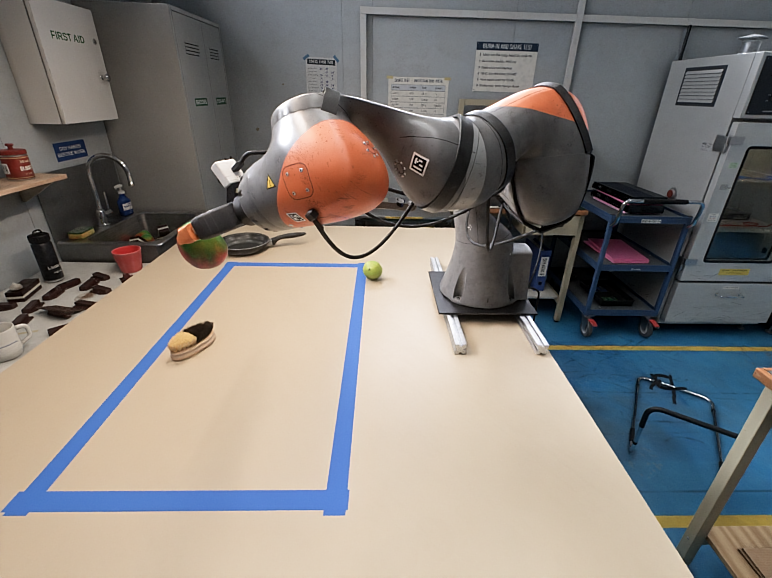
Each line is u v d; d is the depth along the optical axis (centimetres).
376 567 54.4
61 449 70.5
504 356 99.1
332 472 67.7
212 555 55.2
